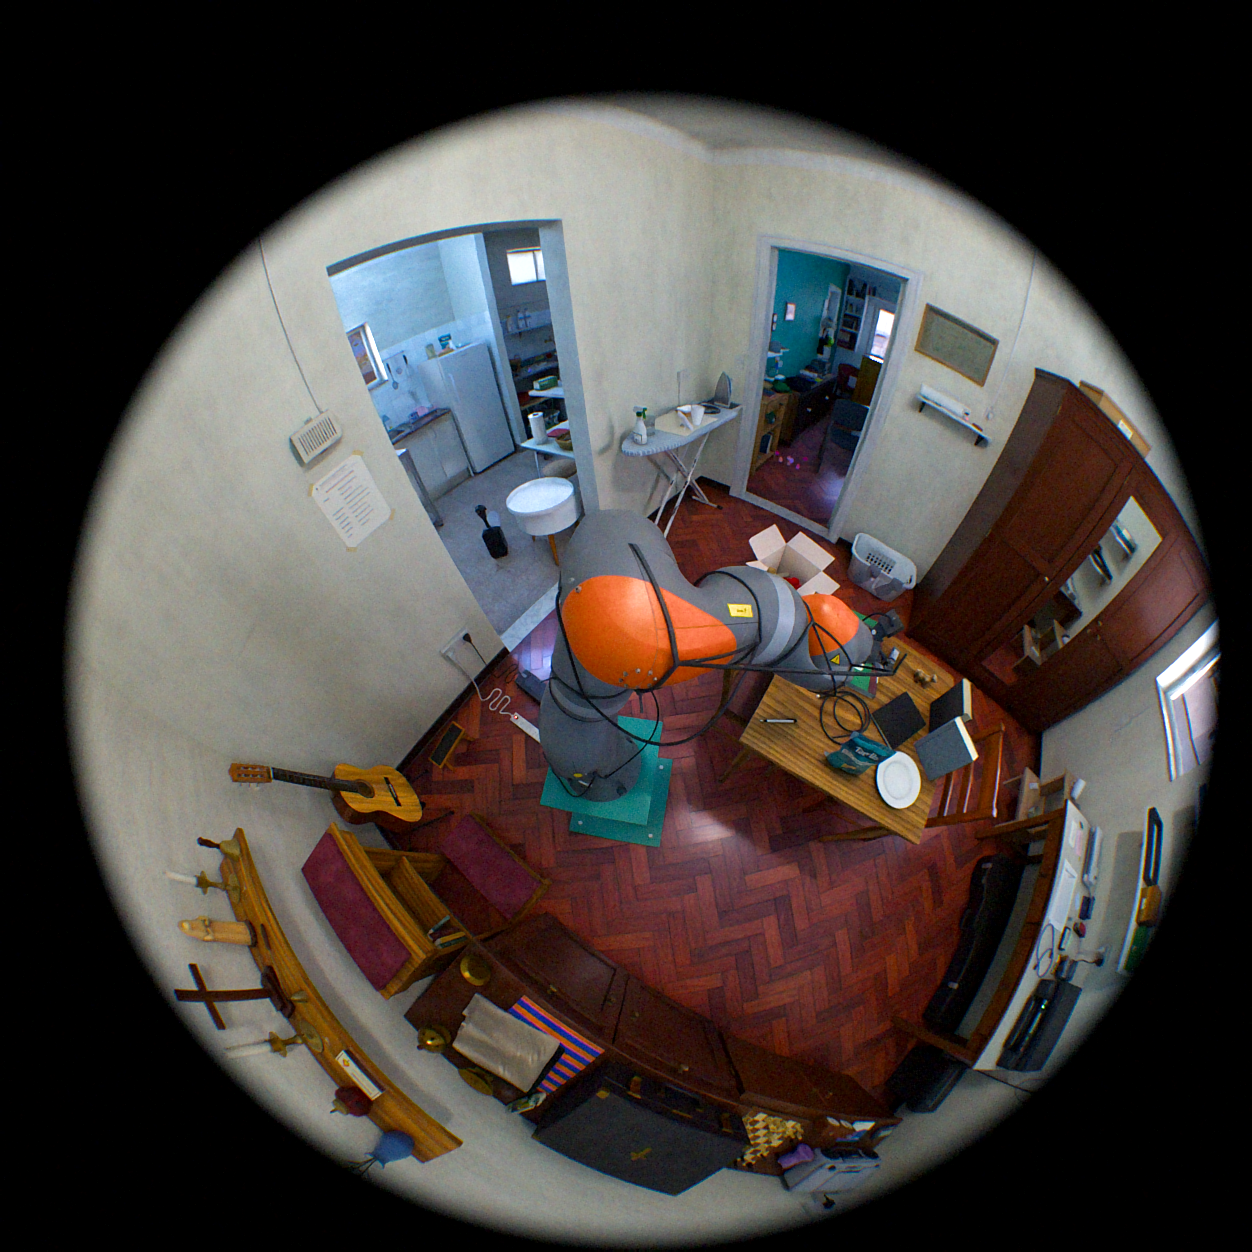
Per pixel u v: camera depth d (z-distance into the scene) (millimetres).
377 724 1409
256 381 300
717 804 1600
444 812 1599
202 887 231
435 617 1454
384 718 1436
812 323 2678
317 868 662
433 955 663
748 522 2596
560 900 1394
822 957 1167
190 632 449
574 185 405
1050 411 468
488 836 1402
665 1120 317
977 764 1536
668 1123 310
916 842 791
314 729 1077
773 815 1553
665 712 1847
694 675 371
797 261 1611
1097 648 809
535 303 2596
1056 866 585
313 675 996
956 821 816
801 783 1620
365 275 995
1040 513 810
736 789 1630
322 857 682
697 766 1699
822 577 1890
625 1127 305
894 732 958
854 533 2295
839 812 1526
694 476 2757
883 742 963
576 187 419
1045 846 721
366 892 670
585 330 1101
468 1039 502
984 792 754
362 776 1233
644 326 1305
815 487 2902
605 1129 299
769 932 1271
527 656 2051
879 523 2079
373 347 1724
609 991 876
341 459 717
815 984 1097
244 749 757
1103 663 794
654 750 1065
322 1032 220
